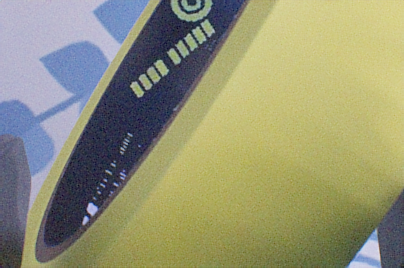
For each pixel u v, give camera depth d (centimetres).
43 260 15.5
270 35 11.4
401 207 12.6
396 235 13.0
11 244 13.3
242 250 11.8
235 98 11.4
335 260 11.8
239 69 11.3
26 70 38.7
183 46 20.7
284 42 11.4
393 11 11.8
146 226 11.7
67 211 18.2
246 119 11.4
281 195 11.6
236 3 20.5
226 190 11.6
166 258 11.9
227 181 11.5
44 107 39.0
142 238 11.8
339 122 11.6
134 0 38.5
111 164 19.6
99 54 38.8
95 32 38.6
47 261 15.1
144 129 20.3
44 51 38.6
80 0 38.3
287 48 11.4
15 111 38.9
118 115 20.2
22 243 14.1
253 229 11.7
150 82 20.5
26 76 38.7
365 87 11.6
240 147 11.5
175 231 11.7
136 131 20.2
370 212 11.8
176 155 11.5
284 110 11.4
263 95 11.4
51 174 20.2
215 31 20.7
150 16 20.7
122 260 11.9
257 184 11.6
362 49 11.6
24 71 38.7
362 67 11.6
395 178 11.7
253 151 11.5
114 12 38.5
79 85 39.0
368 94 11.6
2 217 12.8
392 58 11.7
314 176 11.6
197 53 20.7
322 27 11.5
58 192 18.5
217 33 20.7
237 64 11.4
